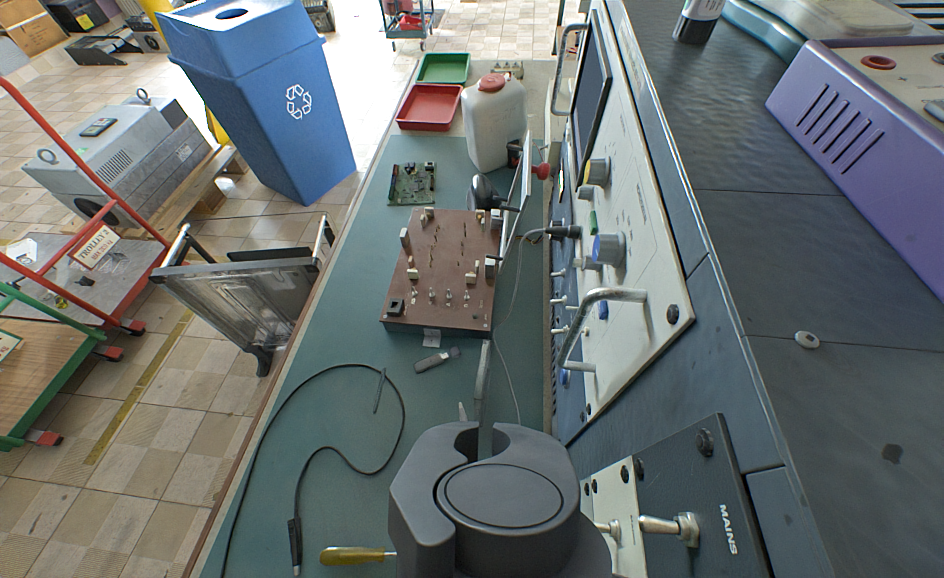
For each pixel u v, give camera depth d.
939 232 0.124
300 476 0.463
